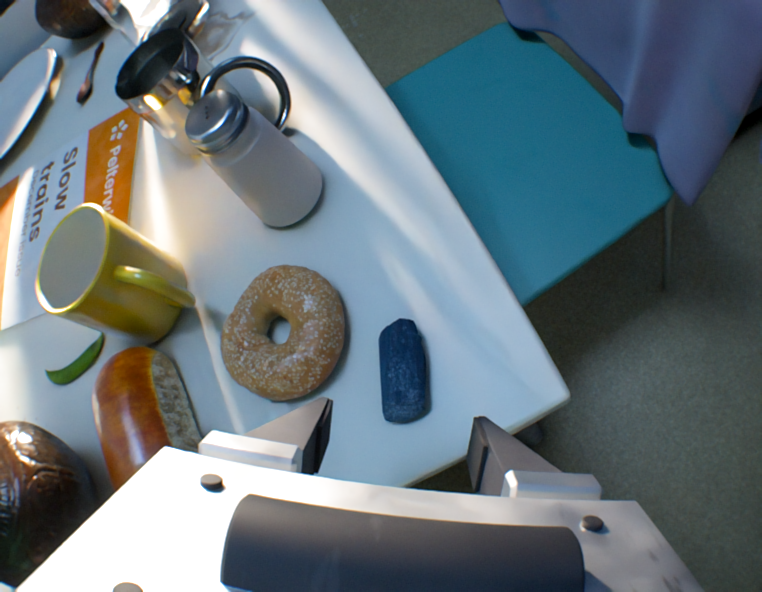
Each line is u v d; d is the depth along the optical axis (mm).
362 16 1491
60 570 78
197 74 380
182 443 325
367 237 361
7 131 615
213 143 297
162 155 464
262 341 338
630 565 103
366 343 337
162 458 134
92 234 369
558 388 290
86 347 421
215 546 99
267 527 93
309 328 323
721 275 936
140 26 469
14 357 457
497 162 673
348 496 130
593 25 562
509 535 97
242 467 138
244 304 350
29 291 472
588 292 1024
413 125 735
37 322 458
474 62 738
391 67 1380
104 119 525
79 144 521
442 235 344
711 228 971
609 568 102
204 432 355
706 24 372
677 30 419
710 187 997
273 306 344
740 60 339
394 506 128
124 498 109
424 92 748
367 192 373
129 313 347
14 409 435
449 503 132
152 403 325
